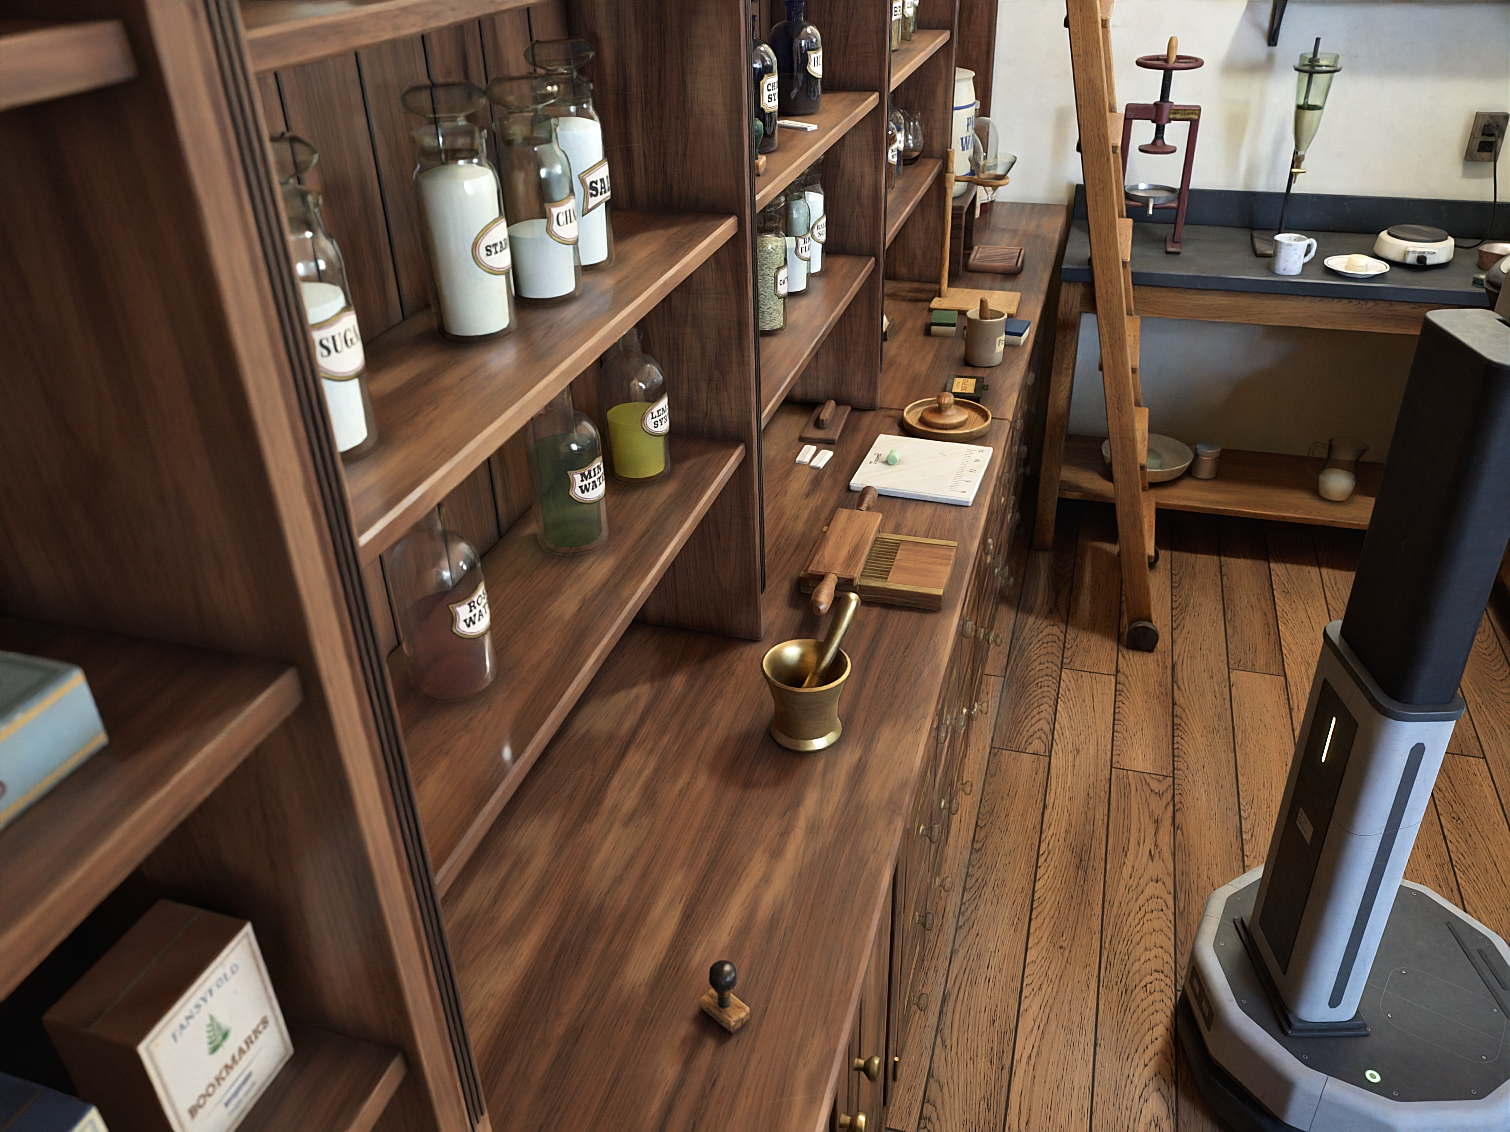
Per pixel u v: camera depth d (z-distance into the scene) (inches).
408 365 36.46
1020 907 92.55
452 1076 33.88
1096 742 109.37
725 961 41.16
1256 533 141.75
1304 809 68.25
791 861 48.52
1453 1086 67.68
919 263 112.34
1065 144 134.45
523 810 51.48
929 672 59.46
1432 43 120.18
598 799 51.98
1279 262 117.41
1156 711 113.09
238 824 25.32
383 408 33.62
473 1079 35.10
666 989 43.18
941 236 110.51
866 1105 61.53
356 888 25.29
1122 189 115.10
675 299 53.78
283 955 27.35
